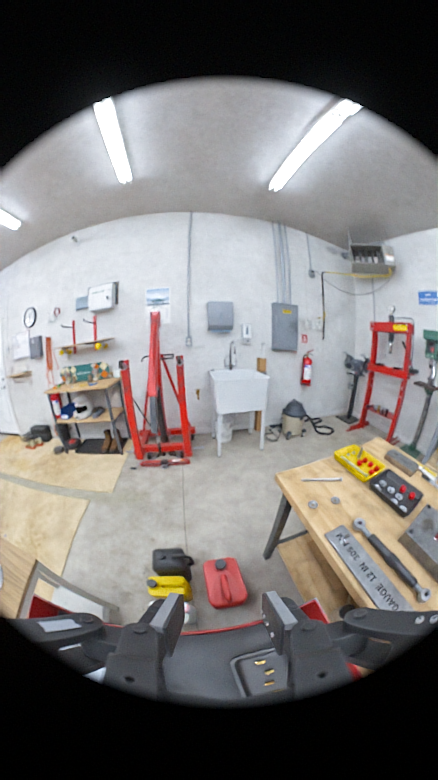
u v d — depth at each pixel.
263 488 1.380
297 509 0.439
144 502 1.180
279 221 1.669
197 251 1.704
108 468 1.511
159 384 1.765
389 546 0.208
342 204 0.976
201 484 1.445
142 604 0.400
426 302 1.069
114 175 0.562
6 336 1.238
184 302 1.867
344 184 0.651
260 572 0.662
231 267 1.846
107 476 1.394
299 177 0.768
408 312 1.400
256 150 0.502
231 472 1.607
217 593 0.442
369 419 2.340
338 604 0.271
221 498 1.287
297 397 2.538
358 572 0.180
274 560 0.732
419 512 0.247
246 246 1.788
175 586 0.459
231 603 0.395
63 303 1.474
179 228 1.552
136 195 0.974
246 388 1.664
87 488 1.178
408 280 1.223
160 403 1.692
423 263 0.873
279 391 2.441
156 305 1.802
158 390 1.646
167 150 0.448
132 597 0.425
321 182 0.748
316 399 2.635
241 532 0.966
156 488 1.355
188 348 2.029
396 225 0.846
